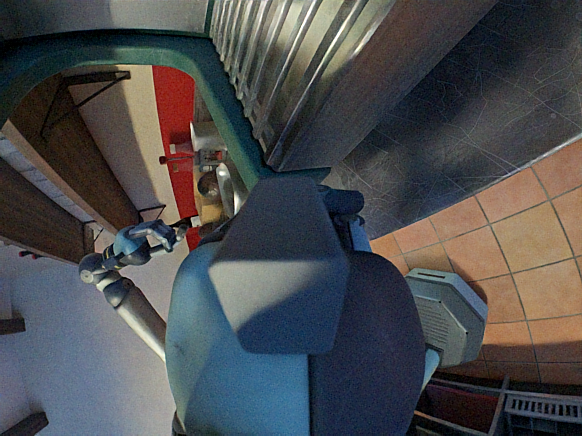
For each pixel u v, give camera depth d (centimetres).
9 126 14.3
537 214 42.8
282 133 8.7
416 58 5.6
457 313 58.2
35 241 41.3
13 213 33.1
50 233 50.2
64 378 75.7
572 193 31.5
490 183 8.8
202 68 14.2
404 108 12.6
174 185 90.2
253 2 8.0
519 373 45.2
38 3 5.8
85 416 70.2
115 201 60.3
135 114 47.2
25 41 7.5
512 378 47.5
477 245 64.9
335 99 6.8
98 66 30.0
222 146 47.6
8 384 47.5
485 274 62.5
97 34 11.2
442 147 11.0
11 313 73.1
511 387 44.9
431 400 76.5
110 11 9.9
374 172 16.7
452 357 58.0
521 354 46.1
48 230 49.3
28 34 7.1
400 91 7.4
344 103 7.2
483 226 61.9
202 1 12.9
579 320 28.4
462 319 56.3
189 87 48.0
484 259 62.6
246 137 12.3
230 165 21.3
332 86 6.2
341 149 11.1
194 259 5.3
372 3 6.6
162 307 131.0
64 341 87.1
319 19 9.6
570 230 33.0
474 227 65.3
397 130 13.7
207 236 7.1
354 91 6.6
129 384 95.5
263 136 12.2
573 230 32.1
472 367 65.9
